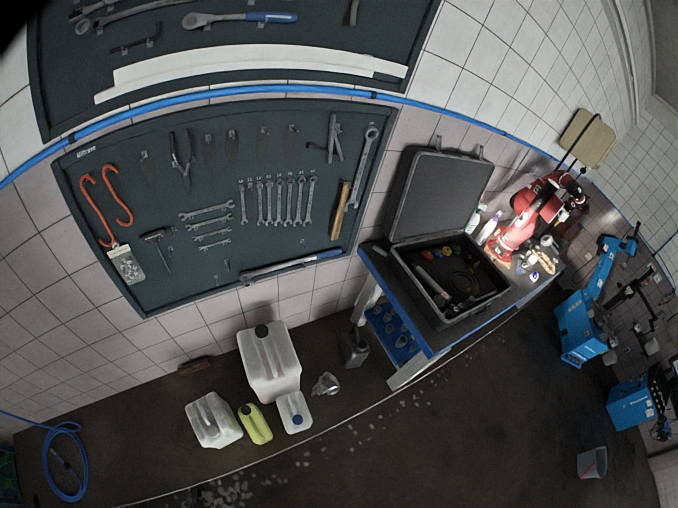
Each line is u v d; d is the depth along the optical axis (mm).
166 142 396
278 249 954
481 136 937
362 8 316
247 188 657
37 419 568
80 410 838
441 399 1846
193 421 913
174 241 640
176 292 805
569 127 1046
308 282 1289
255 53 306
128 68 170
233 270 905
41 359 468
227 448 1123
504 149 1088
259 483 1225
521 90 731
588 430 2025
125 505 744
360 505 1303
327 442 1482
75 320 541
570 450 1837
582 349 2280
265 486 1226
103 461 769
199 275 817
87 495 588
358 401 1477
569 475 1677
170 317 901
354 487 1361
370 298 1446
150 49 186
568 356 2415
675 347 1720
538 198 1150
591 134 938
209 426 928
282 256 1001
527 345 2418
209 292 900
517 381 2126
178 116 357
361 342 1375
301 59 365
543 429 1906
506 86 696
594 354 2262
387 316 1545
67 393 702
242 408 1034
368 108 601
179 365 1221
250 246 858
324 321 1708
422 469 1519
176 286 783
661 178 1385
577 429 1997
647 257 1958
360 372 1582
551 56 552
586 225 2684
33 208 211
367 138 694
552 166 1496
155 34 163
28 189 169
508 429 1832
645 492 1630
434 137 846
